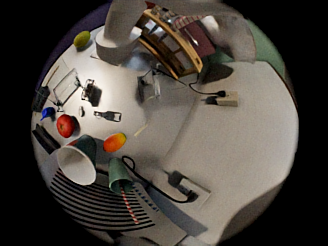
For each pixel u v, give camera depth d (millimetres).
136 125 253
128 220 57
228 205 86
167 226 68
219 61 529
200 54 320
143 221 71
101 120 180
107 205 69
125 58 184
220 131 280
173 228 62
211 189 171
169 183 287
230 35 82
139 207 118
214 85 444
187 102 403
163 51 224
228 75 389
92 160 92
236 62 373
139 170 277
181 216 144
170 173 319
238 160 168
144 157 286
